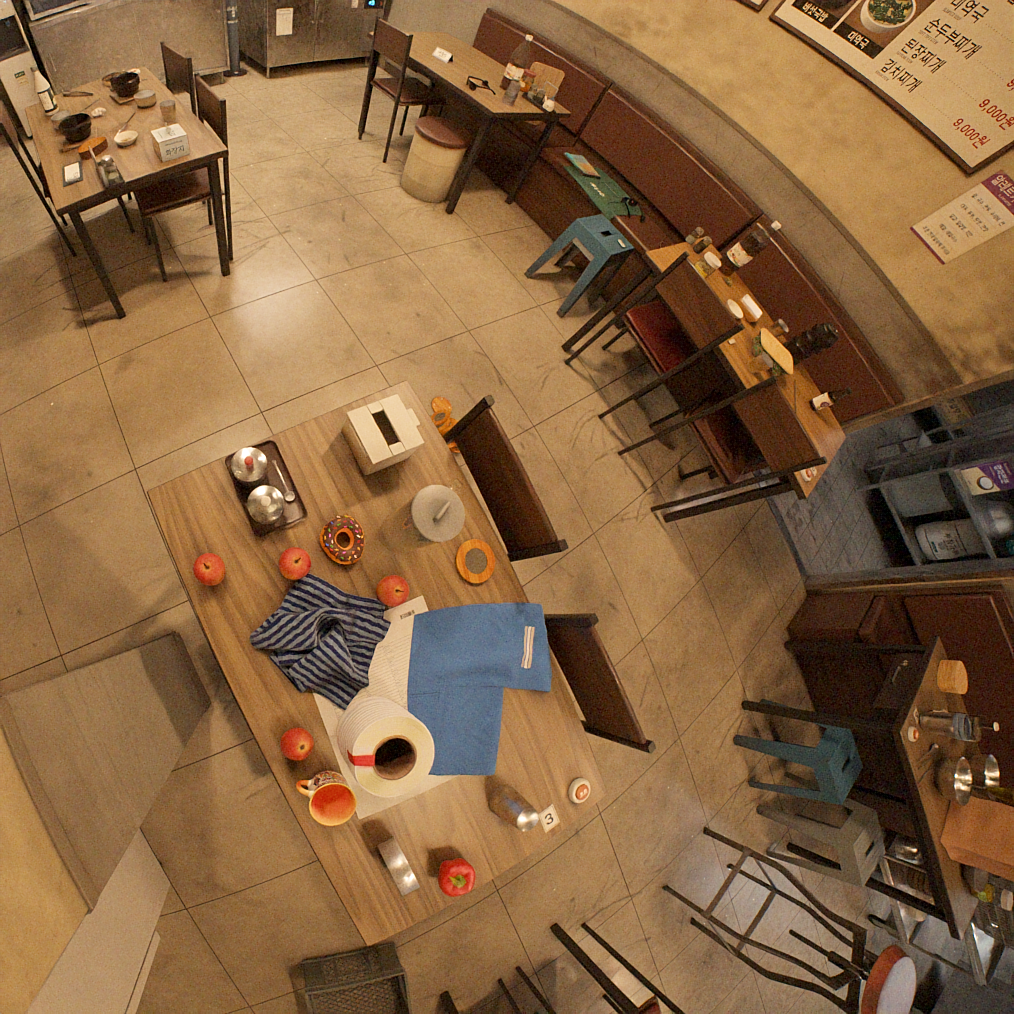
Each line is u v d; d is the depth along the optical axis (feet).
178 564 2.742
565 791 2.234
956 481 3.277
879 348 2.791
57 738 1.613
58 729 1.660
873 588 3.496
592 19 4.038
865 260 2.584
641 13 3.379
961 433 5.037
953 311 1.881
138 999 2.124
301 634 2.452
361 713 2.233
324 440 2.982
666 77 3.705
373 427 2.687
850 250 2.708
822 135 2.396
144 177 3.951
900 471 4.656
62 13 5.492
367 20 7.537
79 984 1.815
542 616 2.573
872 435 5.736
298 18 7.072
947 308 1.929
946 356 2.077
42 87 4.094
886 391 2.779
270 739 2.424
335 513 2.835
